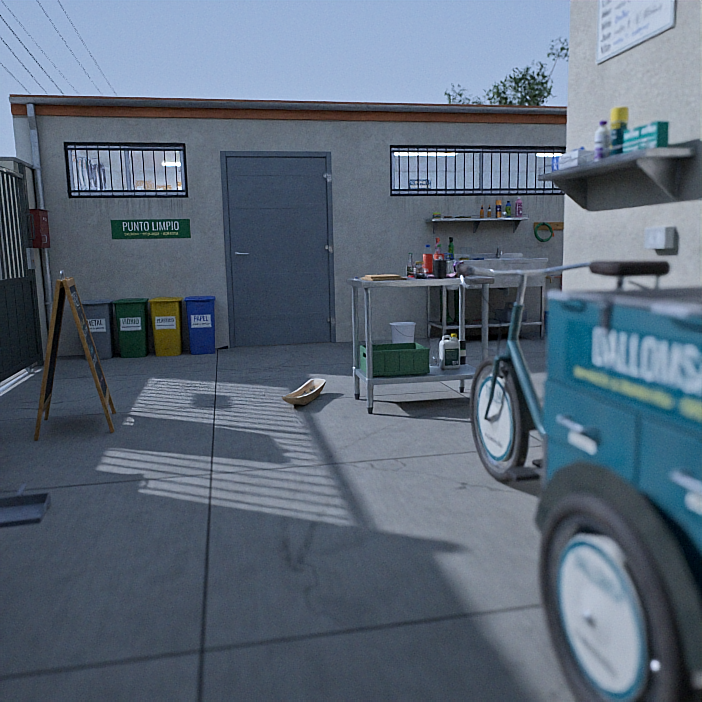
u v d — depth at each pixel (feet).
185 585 6.604
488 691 4.927
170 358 21.094
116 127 21.490
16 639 5.737
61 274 12.280
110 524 8.148
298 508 8.520
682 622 3.646
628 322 4.320
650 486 4.117
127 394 15.764
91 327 20.935
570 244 10.317
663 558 3.780
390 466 10.091
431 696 4.886
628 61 8.651
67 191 21.492
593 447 4.741
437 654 5.389
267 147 22.511
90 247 21.865
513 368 8.631
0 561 7.221
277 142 22.551
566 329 5.110
